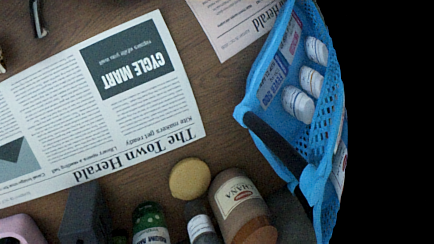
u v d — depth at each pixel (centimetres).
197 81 34.4
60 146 42.4
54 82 39.2
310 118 23.3
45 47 38.0
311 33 23.1
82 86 38.5
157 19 32.7
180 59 33.9
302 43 25.2
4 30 38.4
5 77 40.9
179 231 42.9
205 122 35.9
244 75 31.9
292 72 28.1
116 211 44.4
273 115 31.7
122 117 38.6
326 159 10.1
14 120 42.7
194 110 35.6
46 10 36.1
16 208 48.8
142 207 41.1
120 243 41.5
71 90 39.0
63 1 35.1
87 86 38.3
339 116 8.2
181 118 36.5
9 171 46.0
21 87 40.6
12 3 36.8
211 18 30.5
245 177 33.3
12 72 40.4
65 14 35.7
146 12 33.0
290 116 30.6
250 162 35.7
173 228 43.0
